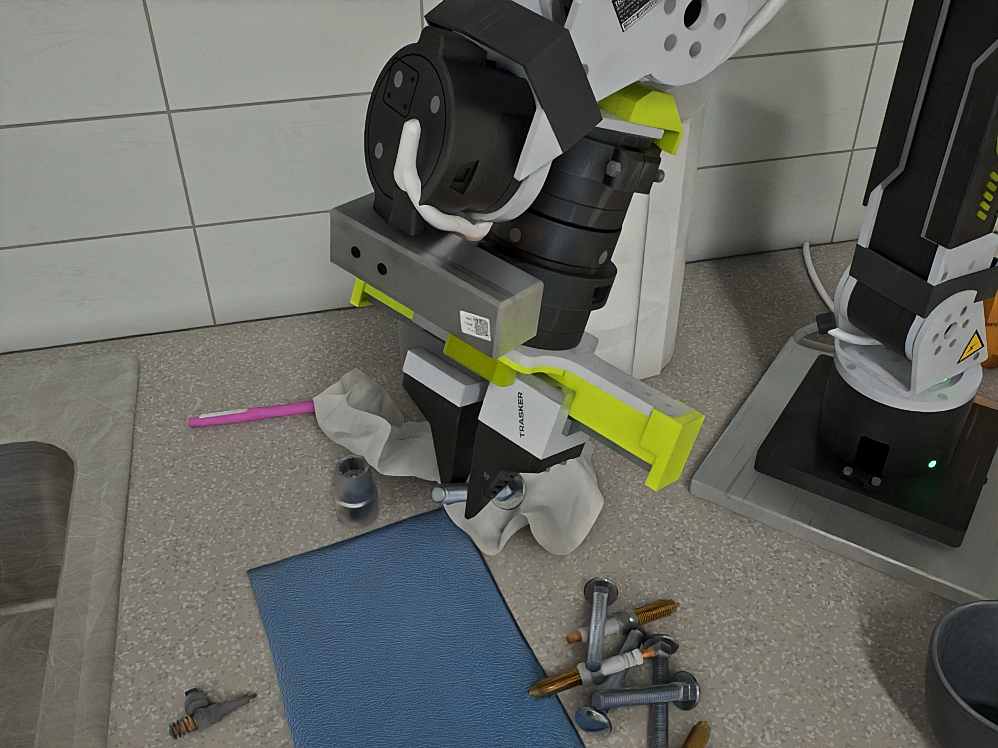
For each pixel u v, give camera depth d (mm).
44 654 815
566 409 431
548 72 349
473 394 463
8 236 796
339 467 678
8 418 785
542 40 346
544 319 425
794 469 694
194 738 565
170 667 603
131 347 863
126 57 736
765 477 709
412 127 353
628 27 358
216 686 592
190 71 752
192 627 626
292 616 628
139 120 765
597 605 613
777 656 607
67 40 720
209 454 754
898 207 596
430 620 626
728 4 379
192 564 667
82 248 816
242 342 868
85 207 796
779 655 607
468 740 560
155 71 746
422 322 466
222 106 773
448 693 584
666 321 800
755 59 855
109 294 846
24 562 830
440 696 583
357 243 384
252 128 789
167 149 784
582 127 371
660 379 823
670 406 418
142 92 753
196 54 746
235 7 732
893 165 584
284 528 693
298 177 823
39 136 755
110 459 745
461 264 364
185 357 851
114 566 662
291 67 768
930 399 647
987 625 559
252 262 859
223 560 670
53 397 805
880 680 593
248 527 694
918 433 661
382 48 775
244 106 777
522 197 382
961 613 551
